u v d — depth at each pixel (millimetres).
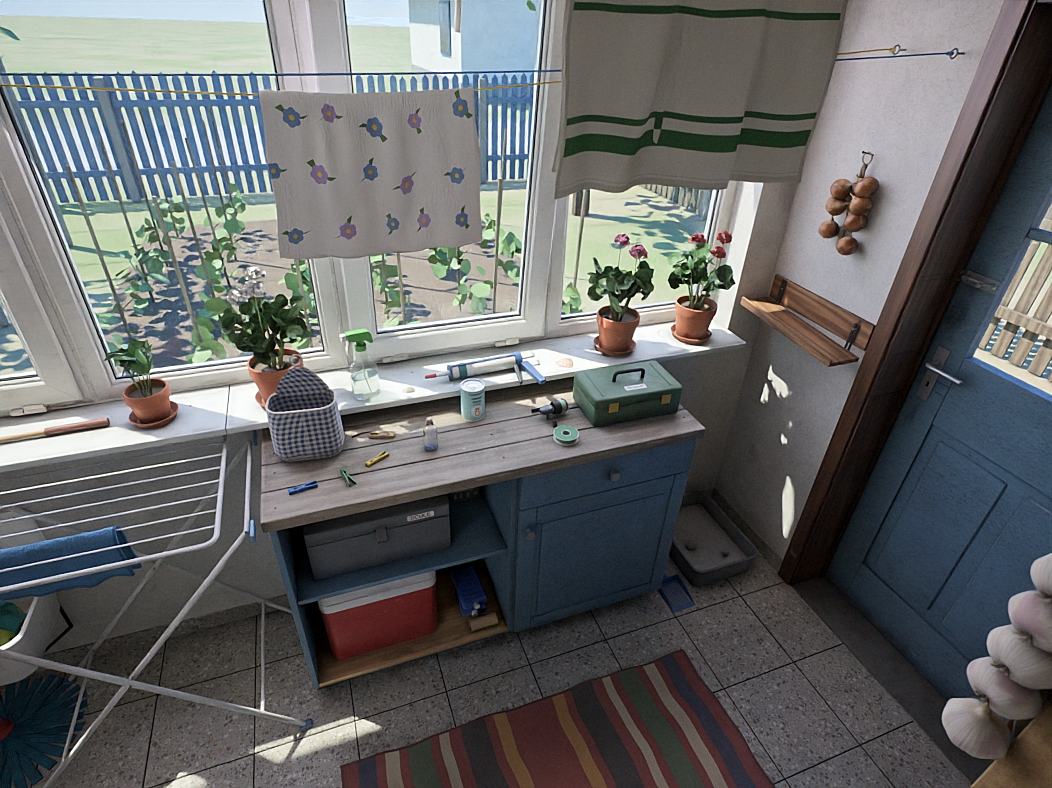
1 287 1468
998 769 517
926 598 1995
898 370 1864
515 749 1812
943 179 1552
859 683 2036
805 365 2122
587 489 1803
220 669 2007
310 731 1844
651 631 2184
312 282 1766
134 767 1741
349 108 1203
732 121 755
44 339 1561
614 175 754
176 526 1877
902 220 1691
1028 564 1672
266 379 1639
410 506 1753
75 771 1727
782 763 1807
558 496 1774
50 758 1751
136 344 1521
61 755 1759
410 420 1801
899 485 2018
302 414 1536
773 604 2303
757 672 2059
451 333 1967
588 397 1799
